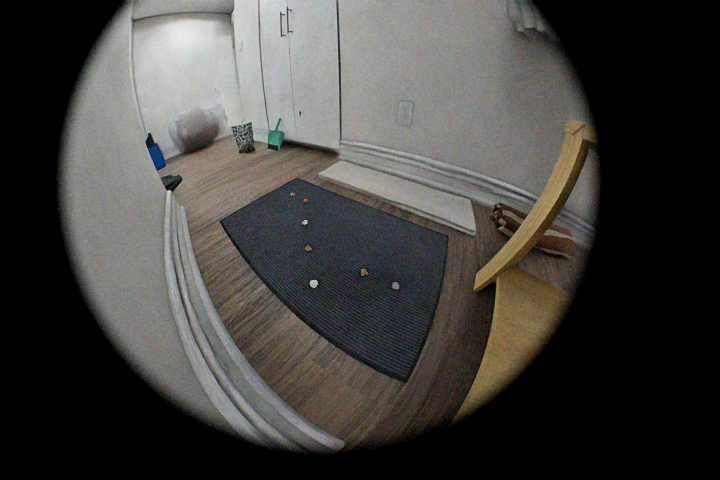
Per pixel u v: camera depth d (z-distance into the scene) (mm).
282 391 104
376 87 645
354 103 762
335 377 135
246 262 362
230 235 440
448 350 133
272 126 1372
